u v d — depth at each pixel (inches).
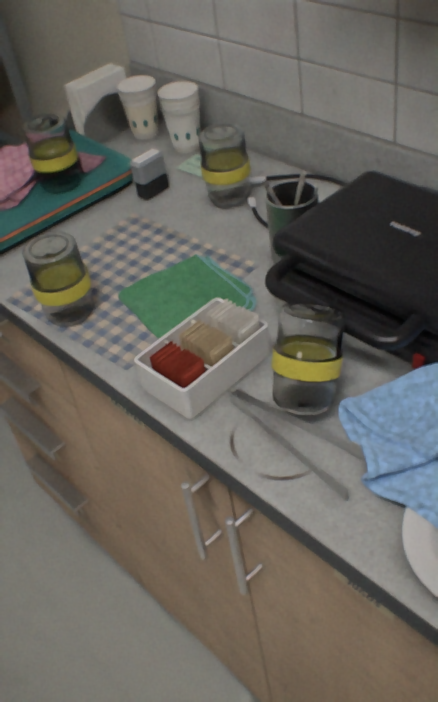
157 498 48.95
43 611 70.87
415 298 35.89
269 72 53.06
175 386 36.93
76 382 48.15
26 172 57.30
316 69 49.73
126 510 56.38
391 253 38.46
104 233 52.07
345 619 36.96
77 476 61.98
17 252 51.78
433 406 35.64
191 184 55.68
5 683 66.12
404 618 30.03
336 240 39.92
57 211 52.80
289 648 45.82
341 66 48.04
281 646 46.76
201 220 51.85
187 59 58.90
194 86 57.56
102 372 41.60
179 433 37.53
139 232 51.64
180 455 41.44
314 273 40.31
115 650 67.10
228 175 50.47
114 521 61.09
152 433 42.84
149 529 54.53
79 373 43.58
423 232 39.47
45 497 80.95
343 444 35.23
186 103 56.41
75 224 53.55
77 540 76.33
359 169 51.12
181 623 63.32
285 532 36.55
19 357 55.02
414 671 34.36
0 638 69.37
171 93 58.44
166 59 60.83
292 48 50.25
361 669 39.01
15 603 71.88
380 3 43.44
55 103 79.04
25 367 55.32
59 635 68.86
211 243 49.62
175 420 38.22
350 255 38.78
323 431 35.66
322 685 45.04
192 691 63.54
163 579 59.59
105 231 52.36
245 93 56.09
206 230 50.85
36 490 81.83
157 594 64.00
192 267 47.16
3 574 74.44
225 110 58.12
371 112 48.29
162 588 61.49
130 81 61.09
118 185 55.39
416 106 45.50
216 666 64.87
